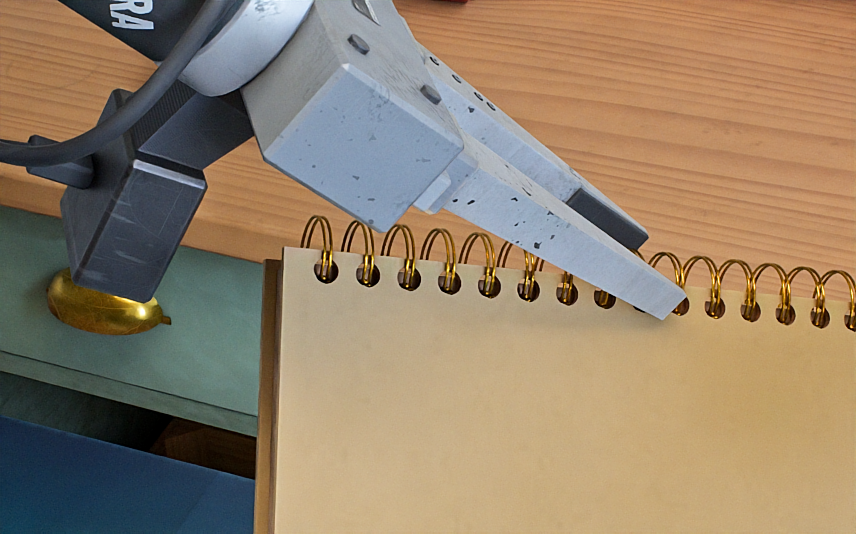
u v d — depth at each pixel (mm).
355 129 446
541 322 549
